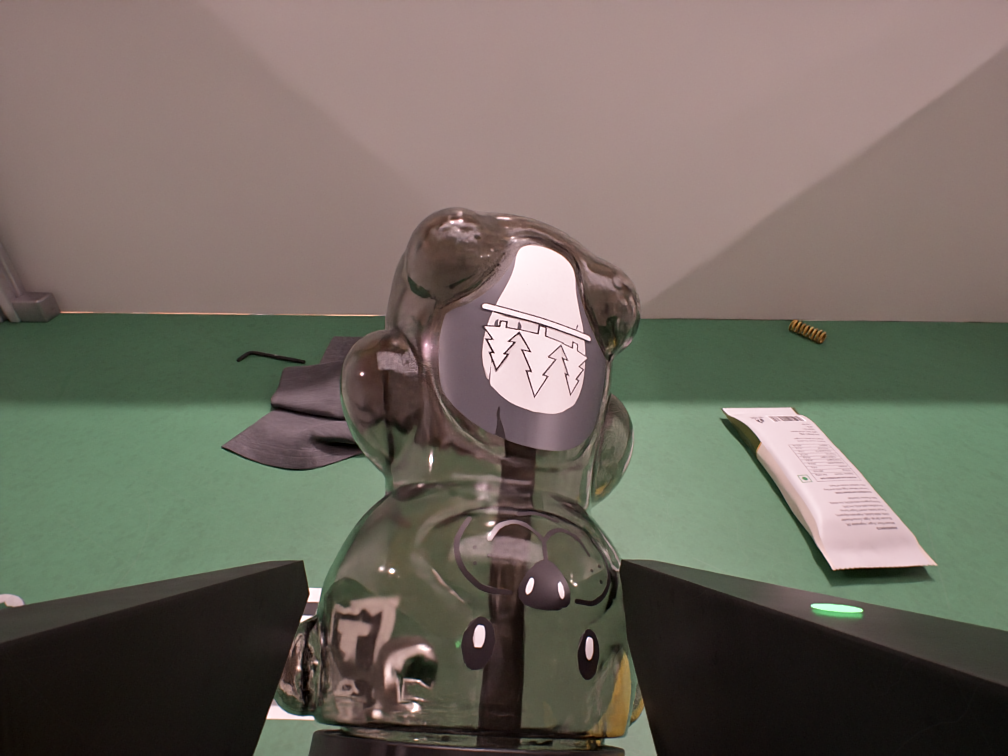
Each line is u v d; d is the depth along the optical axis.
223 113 0.540
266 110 0.541
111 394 0.512
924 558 0.372
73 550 0.362
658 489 0.435
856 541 0.377
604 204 0.615
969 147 0.604
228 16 0.496
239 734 0.079
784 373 0.598
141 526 0.382
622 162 0.590
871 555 0.373
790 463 0.431
